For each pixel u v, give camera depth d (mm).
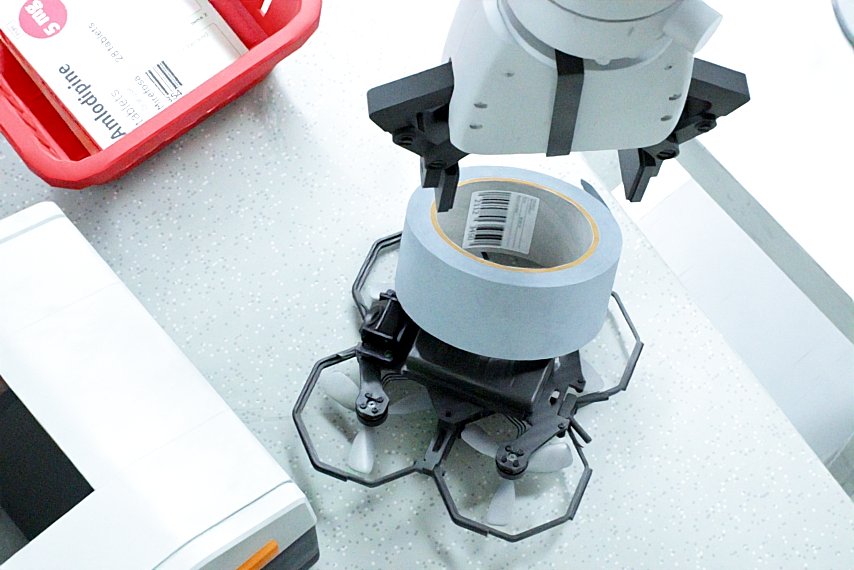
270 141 1125
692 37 782
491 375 1024
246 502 900
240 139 1126
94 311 932
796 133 1237
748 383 1078
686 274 1813
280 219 1110
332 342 1085
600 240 1031
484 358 1029
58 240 949
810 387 1777
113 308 937
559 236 1070
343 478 1035
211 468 904
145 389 916
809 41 1259
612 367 1081
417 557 1046
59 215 960
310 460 1040
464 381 1025
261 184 1117
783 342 1791
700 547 1048
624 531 1051
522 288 988
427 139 906
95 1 1150
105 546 875
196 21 1145
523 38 808
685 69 845
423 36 1148
